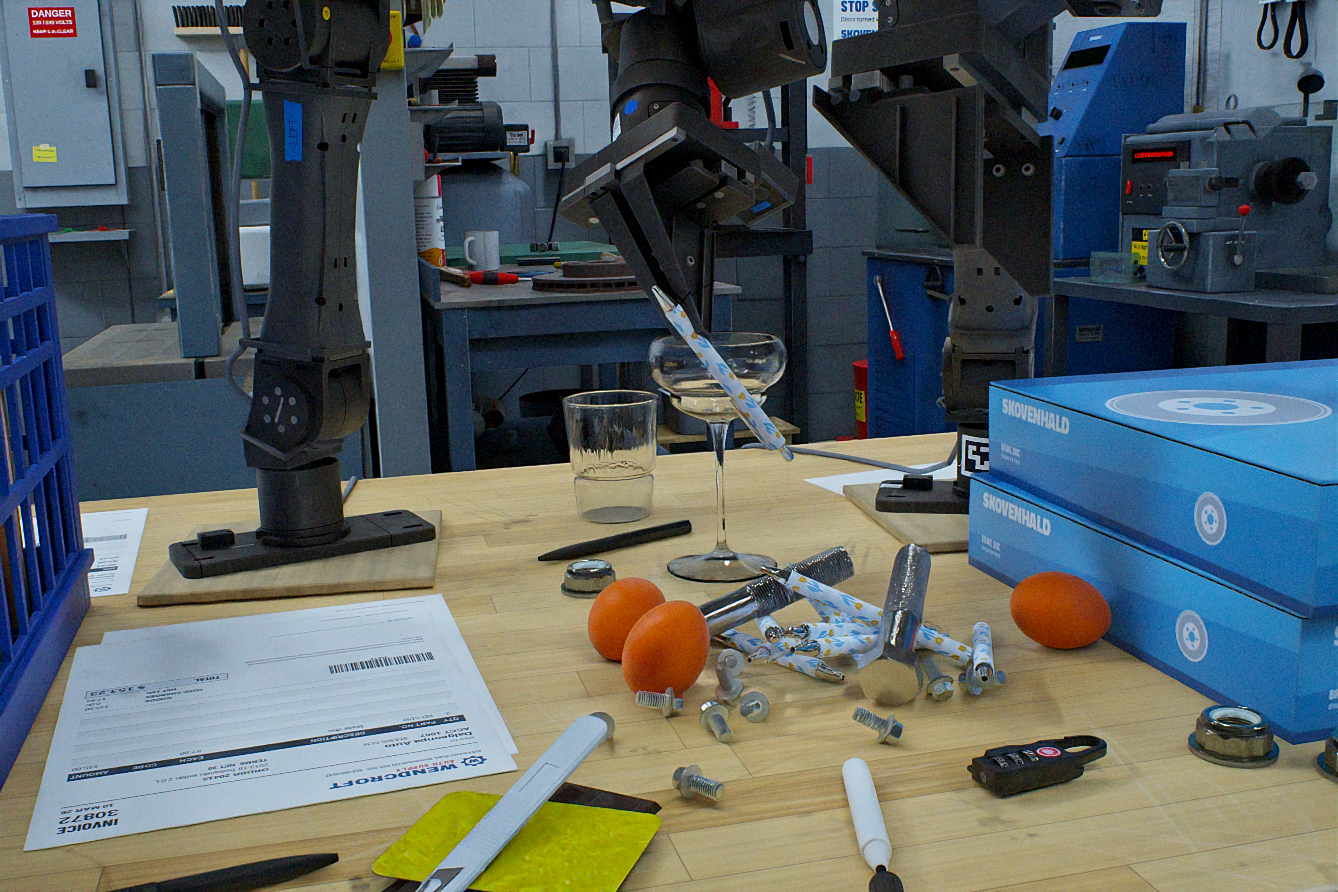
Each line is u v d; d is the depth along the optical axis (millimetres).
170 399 2461
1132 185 3663
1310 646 623
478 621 855
